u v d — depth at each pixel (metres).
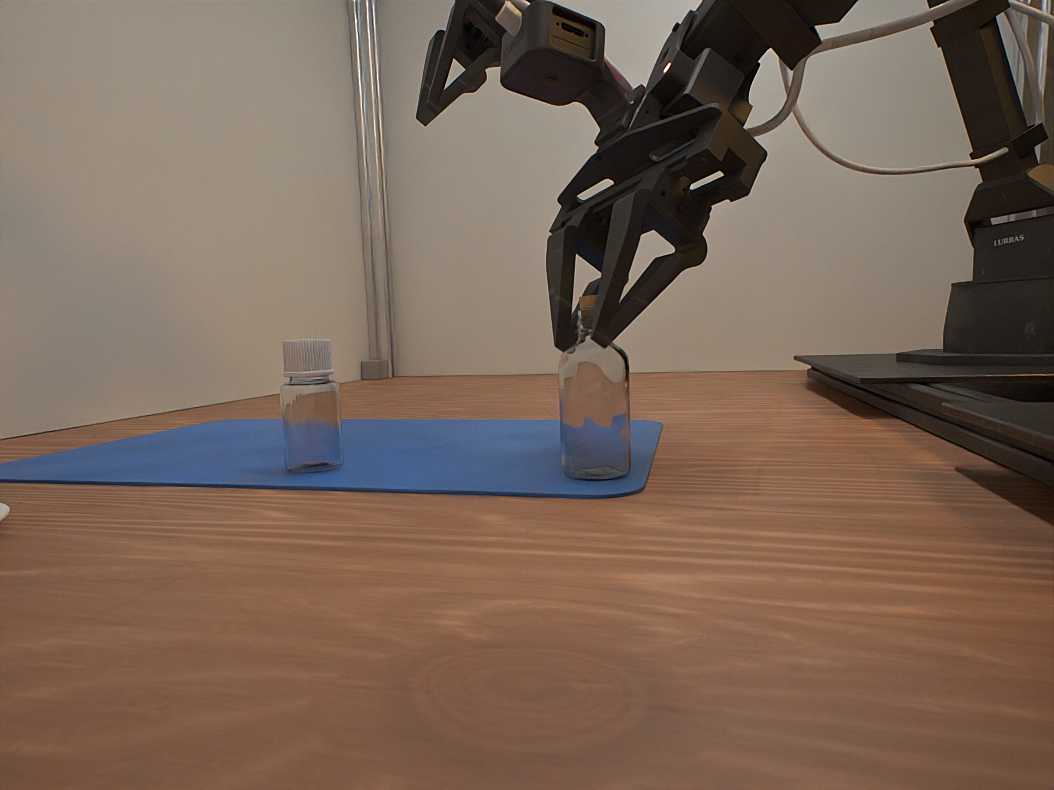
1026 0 0.981
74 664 0.182
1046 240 0.649
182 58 0.837
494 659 0.174
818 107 1.089
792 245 1.119
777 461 0.406
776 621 0.191
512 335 1.257
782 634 0.183
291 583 0.232
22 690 0.170
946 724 0.142
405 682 0.164
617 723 0.145
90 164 0.709
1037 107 0.638
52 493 0.389
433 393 0.932
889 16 1.053
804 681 0.159
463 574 0.234
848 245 1.098
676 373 1.155
